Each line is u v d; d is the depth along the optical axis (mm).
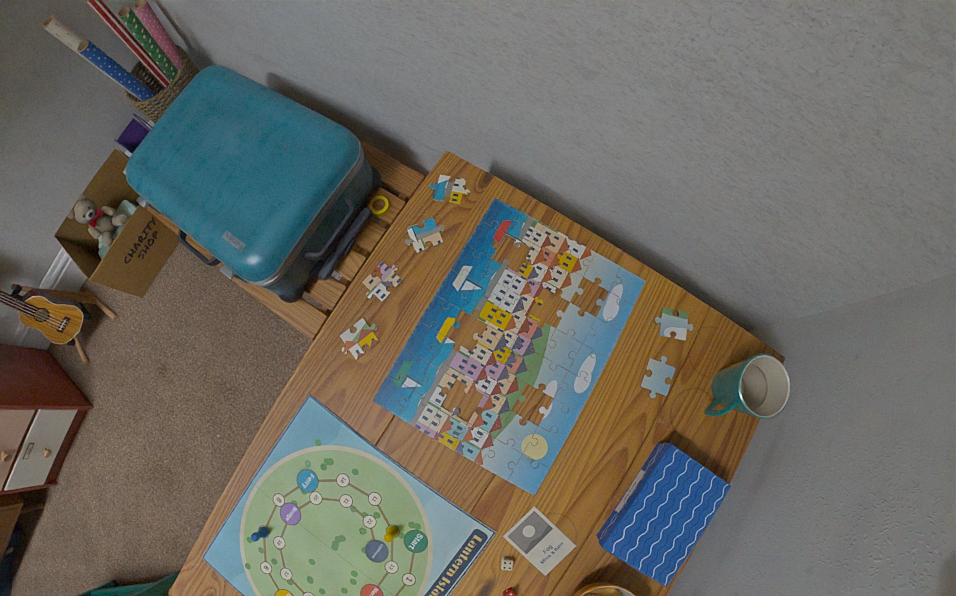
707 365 614
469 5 498
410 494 570
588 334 620
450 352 613
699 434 592
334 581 539
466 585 544
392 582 541
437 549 553
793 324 689
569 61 501
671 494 526
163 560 1156
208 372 1308
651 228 745
